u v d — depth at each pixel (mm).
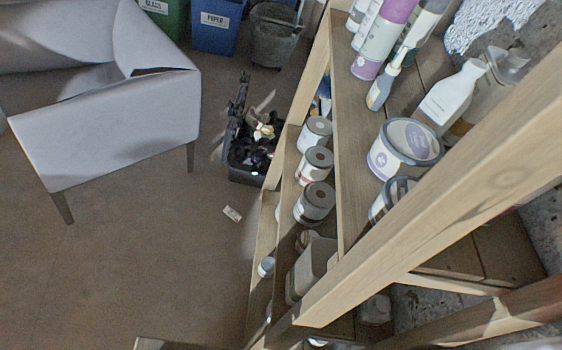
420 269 530
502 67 617
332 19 970
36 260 1488
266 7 2438
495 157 255
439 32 1051
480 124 271
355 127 696
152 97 1318
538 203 616
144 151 1528
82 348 1328
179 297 1515
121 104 1250
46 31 1450
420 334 754
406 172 582
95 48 1582
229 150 1899
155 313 1455
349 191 587
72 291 1442
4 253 1480
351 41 914
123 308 1442
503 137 245
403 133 594
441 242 368
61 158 1263
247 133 1920
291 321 706
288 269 1016
